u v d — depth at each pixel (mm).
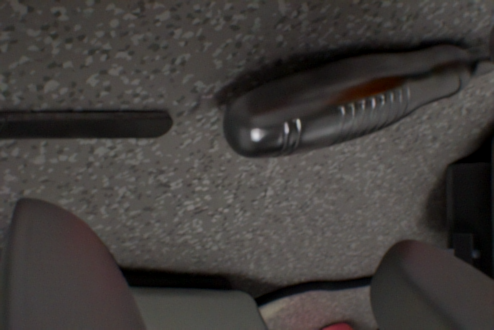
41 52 219
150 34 232
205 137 293
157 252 354
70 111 245
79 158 268
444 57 296
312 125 258
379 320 154
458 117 378
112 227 317
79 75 233
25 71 222
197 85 264
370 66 274
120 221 316
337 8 263
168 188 312
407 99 281
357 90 266
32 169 261
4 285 74
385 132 356
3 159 250
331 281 498
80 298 75
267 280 446
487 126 403
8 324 69
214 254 384
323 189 378
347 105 264
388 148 372
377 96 270
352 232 443
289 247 419
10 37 209
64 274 77
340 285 499
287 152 261
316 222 408
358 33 281
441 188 448
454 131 390
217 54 255
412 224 477
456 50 301
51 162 263
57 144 256
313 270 466
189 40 243
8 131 234
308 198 378
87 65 231
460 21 305
